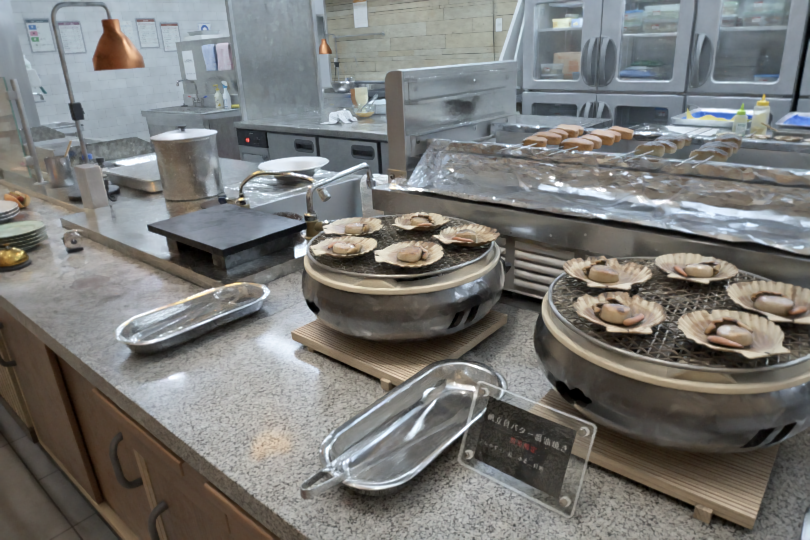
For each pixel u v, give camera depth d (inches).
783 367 20.74
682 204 34.96
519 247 40.06
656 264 29.02
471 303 32.00
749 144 41.12
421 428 28.57
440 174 46.58
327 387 32.52
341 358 34.26
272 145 151.83
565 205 38.41
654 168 36.24
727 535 21.40
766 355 20.12
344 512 23.58
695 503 22.32
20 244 58.65
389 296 30.92
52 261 55.76
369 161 129.74
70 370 51.26
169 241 53.65
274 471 26.11
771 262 29.35
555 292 29.56
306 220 53.97
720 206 33.66
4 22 151.67
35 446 76.32
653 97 153.92
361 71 265.12
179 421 30.03
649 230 33.73
